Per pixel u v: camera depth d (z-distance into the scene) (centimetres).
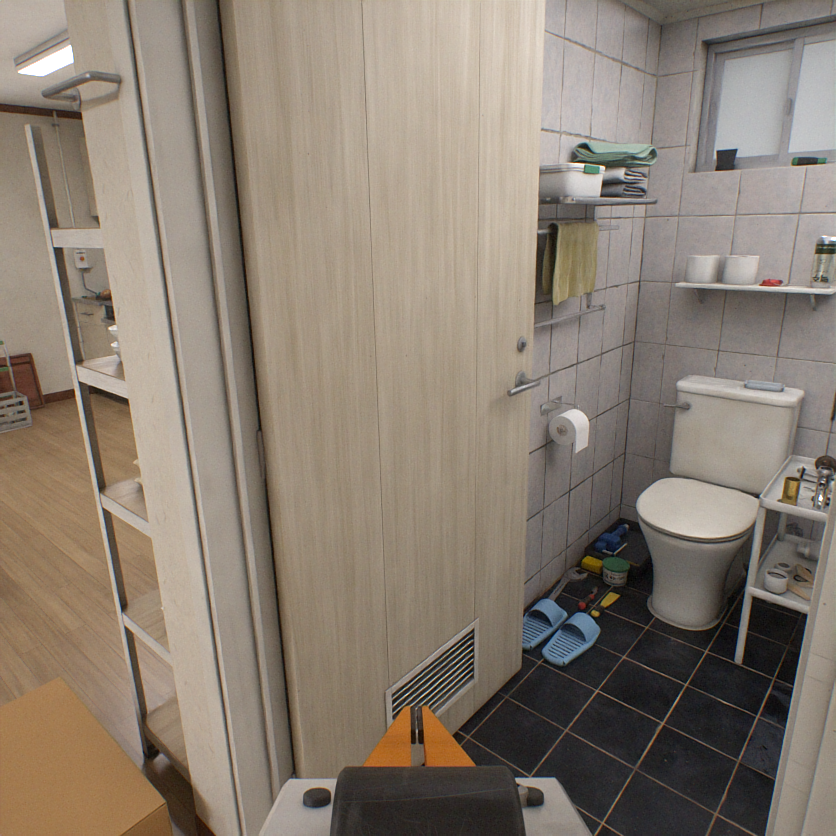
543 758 166.0
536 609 217.9
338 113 104.8
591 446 249.5
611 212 225.6
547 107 181.0
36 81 387.7
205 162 92.0
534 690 189.8
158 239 91.6
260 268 99.0
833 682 44.0
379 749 20.4
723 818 148.4
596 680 193.3
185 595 117.9
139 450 116.2
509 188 145.4
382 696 144.5
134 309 103.7
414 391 133.1
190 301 95.3
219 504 106.0
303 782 14.2
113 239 102.8
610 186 187.3
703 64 227.7
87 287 524.3
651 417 267.2
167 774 163.6
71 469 372.9
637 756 165.8
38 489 345.2
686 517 205.4
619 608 228.5
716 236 233.6
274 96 95.3
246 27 89.9
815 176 209.2
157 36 84.7
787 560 209.6
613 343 247.9
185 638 123.0
